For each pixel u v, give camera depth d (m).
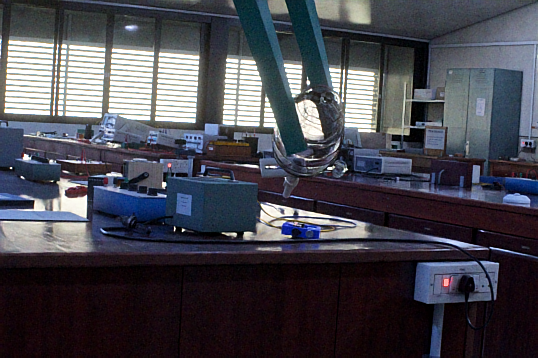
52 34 12.468
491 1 12.073
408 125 14.533
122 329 2.005
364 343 2.302
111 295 1.987
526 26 12.263
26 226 2.301
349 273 2.263
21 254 1.880
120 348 2.006
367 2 12.013
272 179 5.691
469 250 2.418
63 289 1.936
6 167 4.469
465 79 12.527
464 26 13.234
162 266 2.030
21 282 1.893
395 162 5.908
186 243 2.182
